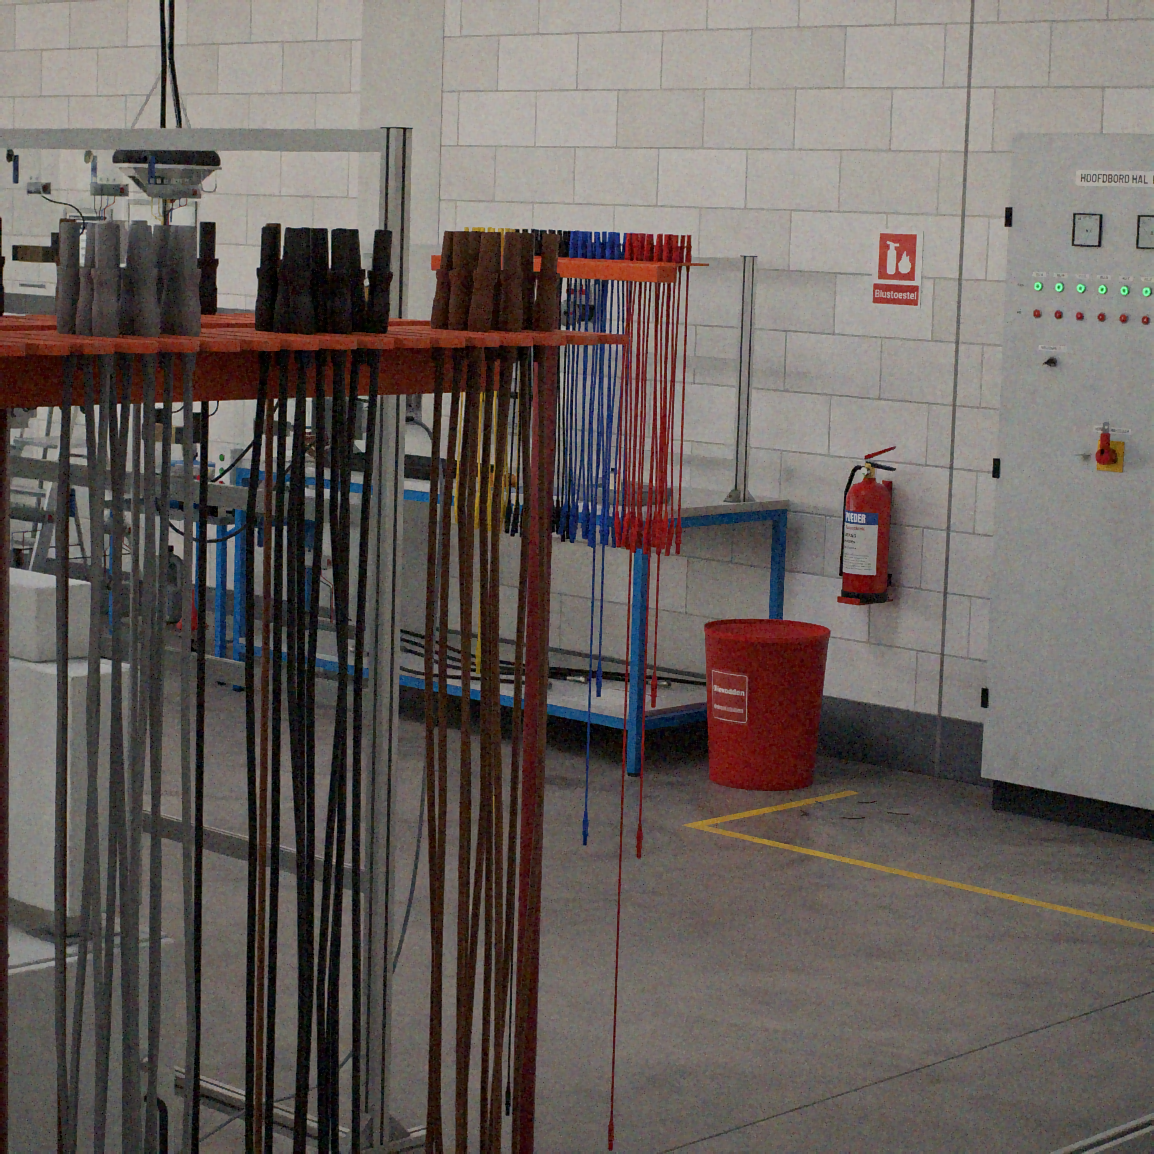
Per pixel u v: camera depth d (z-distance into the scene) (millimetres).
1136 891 7650
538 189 10186
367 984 5044
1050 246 8319
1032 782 8502
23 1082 3388
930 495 9085
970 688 9031
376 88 10730
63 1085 1137
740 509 9219
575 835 8130
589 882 7565
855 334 9246
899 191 9081
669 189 9756
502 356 1274
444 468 9689
